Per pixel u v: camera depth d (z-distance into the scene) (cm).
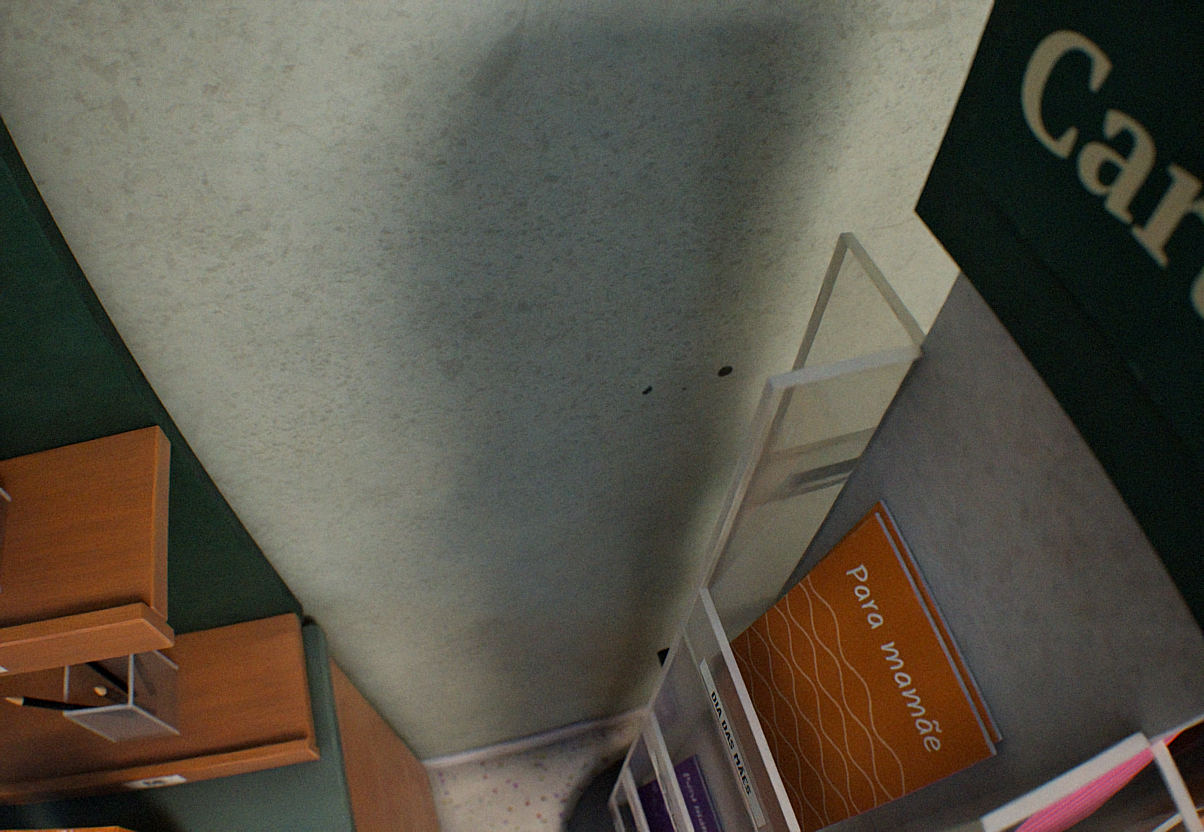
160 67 30.0
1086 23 13.8
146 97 30.9
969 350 23.0
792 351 62.8
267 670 66.8
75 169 32.2
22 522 40.3
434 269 45.1
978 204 19.1
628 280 50.7
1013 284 18.5
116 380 41.3
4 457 42.8
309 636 72.7
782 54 39.3
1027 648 22.4
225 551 59.0
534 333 52.2
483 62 35.2
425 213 41.6
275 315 44.0
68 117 30.1
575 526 76.7
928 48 41.1
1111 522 18.2
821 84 41.6
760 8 36.6
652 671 129.4
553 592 88.7
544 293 49.4
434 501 65.6
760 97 41.4
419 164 38.9
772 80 40.6
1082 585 19.6
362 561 70.5
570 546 80.1
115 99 30.3
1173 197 13.0
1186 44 11.6
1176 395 14.0
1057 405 19.6
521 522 72.9
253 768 62.9
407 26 32.6
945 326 24.0
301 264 41.7
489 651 99.0
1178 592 14.6
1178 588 14.6
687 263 50.9
